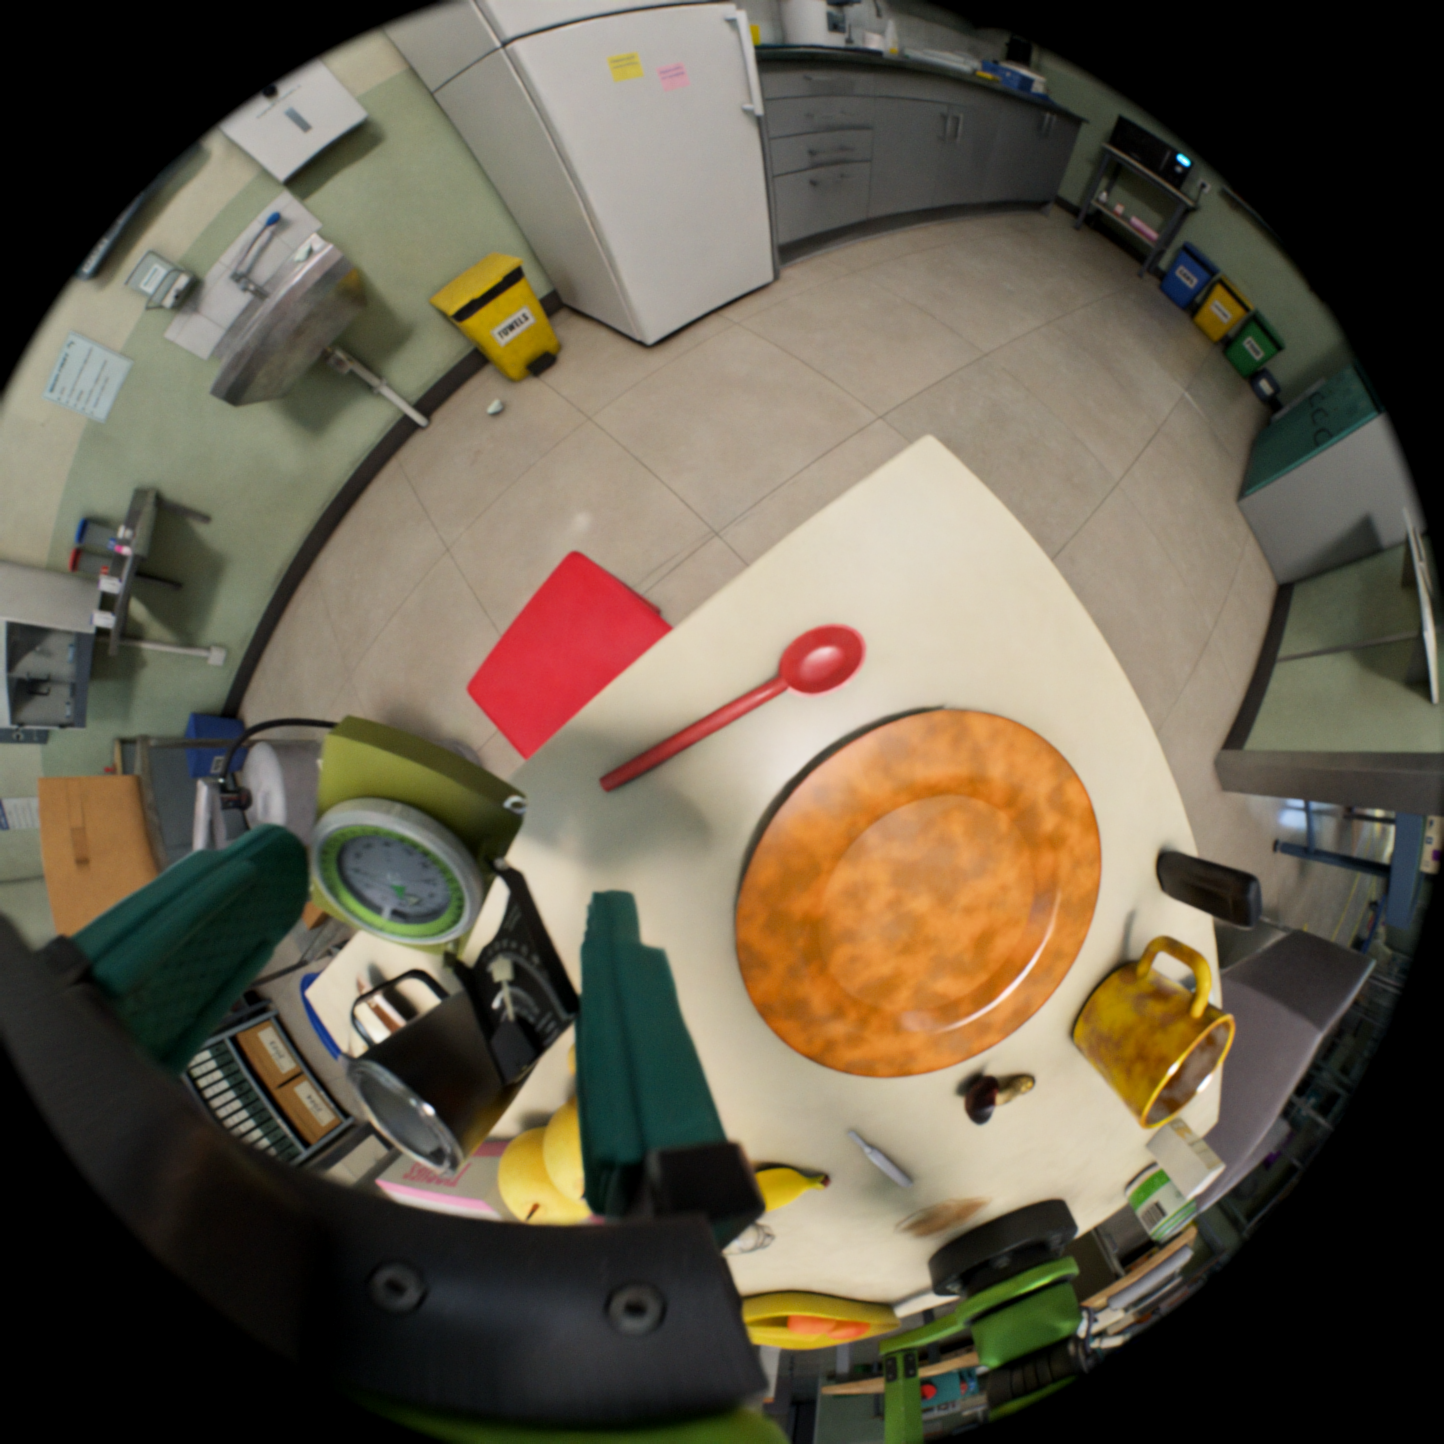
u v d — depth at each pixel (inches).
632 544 39.73
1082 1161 5.18
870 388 35.49
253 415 25.00
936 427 34.11
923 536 7.66
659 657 8.62
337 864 3.54
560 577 21.63
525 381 43.82
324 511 46.07
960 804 7.22
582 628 21.27
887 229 33.49
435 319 33.61
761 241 29.08
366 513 48.49
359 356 30.68
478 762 41.71
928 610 7.63
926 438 7.64
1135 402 27.13
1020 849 6.90
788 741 8.10
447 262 26.71
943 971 7.09
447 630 43.71
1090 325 27.63
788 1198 6.40
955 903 7.14
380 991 7.16
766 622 8.25
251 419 25.17
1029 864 6.82
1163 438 26.30
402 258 22.32
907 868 7.38
